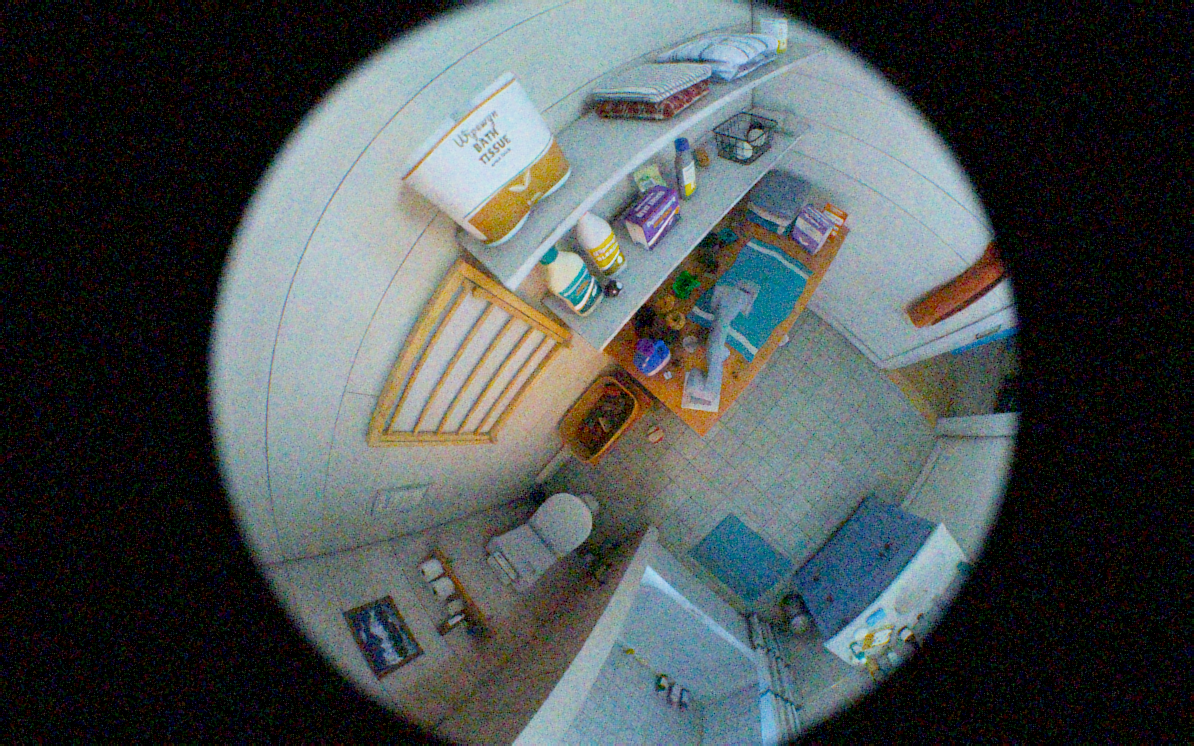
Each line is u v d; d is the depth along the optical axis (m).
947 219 0.328
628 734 0.520
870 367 1.352
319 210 0.181
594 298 0.641
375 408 0.509
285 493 0.314
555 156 0.282
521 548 1.379
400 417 0.591
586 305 0.637
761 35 0.186
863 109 0.304
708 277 1.046
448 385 0.680
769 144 0.580
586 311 0.658
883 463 1.183
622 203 0.698
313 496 0.413
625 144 0.307
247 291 0.129
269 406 0.236
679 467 1.764
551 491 2.082
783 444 1.531
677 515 1.692
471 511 1.461
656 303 1.067
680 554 1.612
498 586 1.146
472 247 0.381
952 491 0.637
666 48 0.302
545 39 0.195
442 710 0.311
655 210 0.547
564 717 0.276
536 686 0.404
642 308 0.957
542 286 0.732
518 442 1.321
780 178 0.823
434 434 0.733
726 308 0.510
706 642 1.238
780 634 1.057
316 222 0.189
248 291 0.131
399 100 0.156
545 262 0.463
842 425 1.382
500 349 0.761
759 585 1.331
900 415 1.184
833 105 0.379
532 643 0.843
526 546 1.424
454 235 0.426
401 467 0.716
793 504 1.409
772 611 1.229
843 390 1.421
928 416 1.059
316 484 0.414
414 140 0.229
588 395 1.492
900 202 0.477
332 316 0.307
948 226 0.341
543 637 0.853
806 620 0.924
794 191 0.786
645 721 0.631
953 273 0.433
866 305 1.085
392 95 0.141
